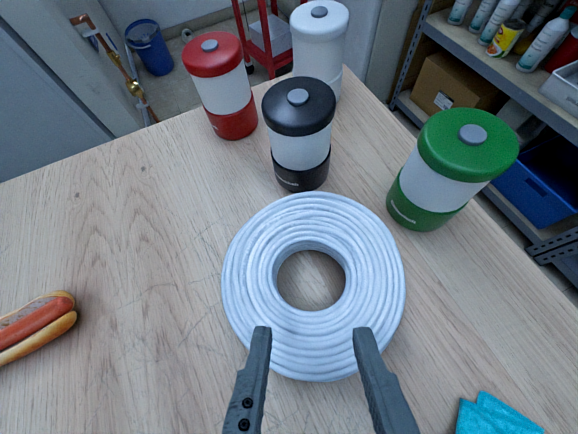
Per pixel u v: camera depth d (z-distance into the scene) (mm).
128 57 1981
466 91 1144
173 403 233
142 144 385
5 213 351
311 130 224
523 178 1032
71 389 246
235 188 332
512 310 239
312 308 258
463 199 219
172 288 281
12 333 241
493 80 964
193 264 291
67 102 1219
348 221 232
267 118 229
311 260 280
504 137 192
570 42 825
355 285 212
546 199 984
